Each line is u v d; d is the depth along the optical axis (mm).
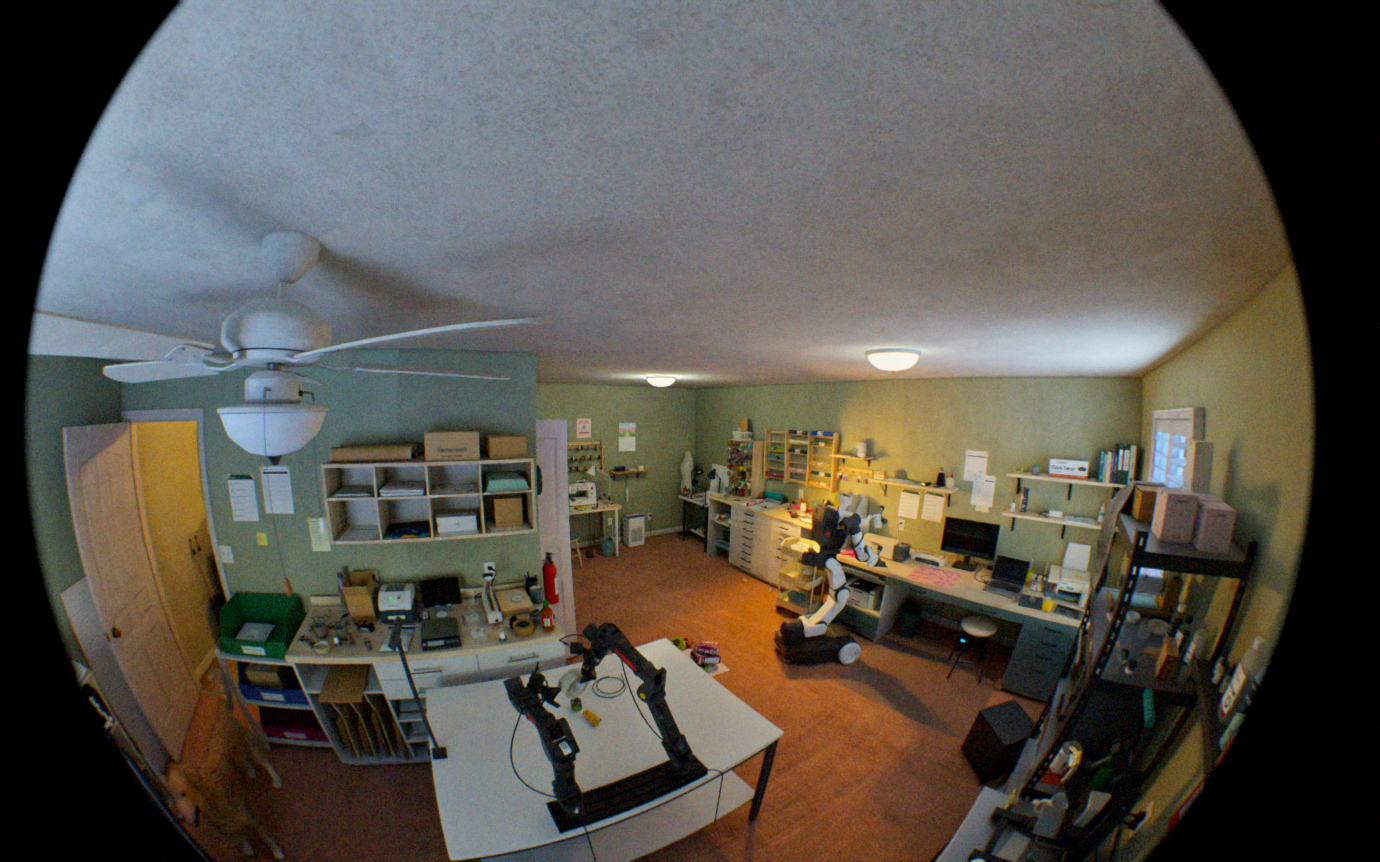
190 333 701
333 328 1174
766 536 4256
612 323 1491
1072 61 93
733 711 1364
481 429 2102
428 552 1928
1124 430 1498
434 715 1128
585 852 898
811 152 396
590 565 4798
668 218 618
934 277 759
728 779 1375
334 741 1056
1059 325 881
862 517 3677
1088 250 393
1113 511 712
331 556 1587
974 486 2718
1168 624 353
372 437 1749
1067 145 203
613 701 1429
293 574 1429
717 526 5301
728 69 269
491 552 2141
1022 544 2260
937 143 313
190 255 301
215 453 1142
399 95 238
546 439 2630
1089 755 378
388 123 275
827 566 2706
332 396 1606
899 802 1119
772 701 2232
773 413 4960
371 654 1252
